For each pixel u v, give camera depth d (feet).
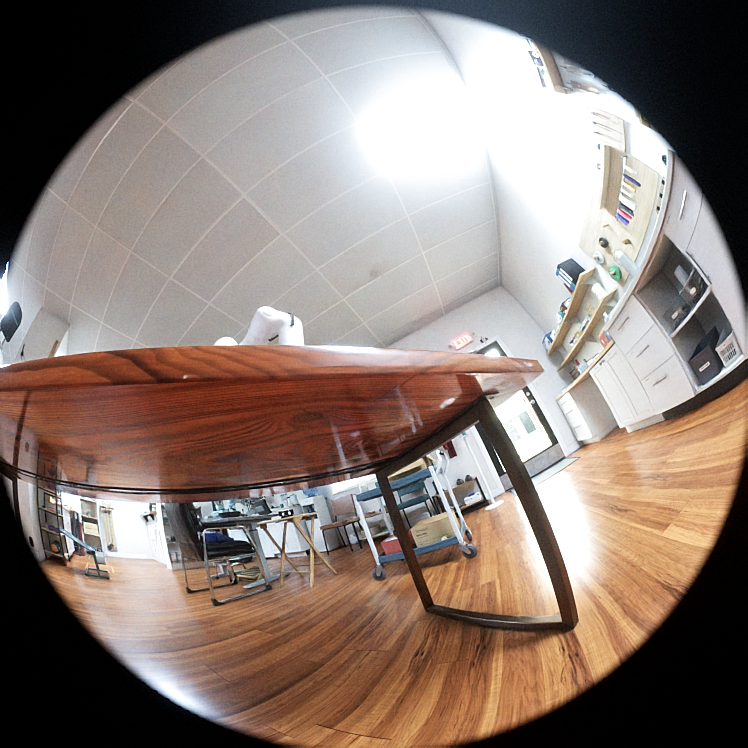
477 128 4.020
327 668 1.025
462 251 9.160
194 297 6.790
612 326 3.387
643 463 2.014
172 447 0.808
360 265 8.517
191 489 1.536
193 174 3.334
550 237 5.572
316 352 0.803
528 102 1.625
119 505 7.964
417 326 13.034
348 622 2.202
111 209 2.336
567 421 8.133
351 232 7.152
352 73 2.062
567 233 4.639
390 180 5.723
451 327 12.392
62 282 2.320
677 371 1.605
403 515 10.029
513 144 3.621
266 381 0.675
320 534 10.131
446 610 1.781
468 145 4.705
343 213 6.424
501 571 2.348
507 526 4.250
